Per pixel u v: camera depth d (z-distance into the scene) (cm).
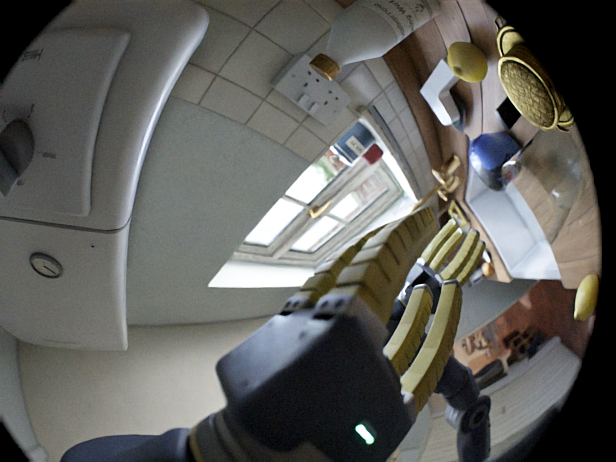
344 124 40.1
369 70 27.9
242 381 5.2
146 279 67.5
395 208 112.7
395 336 12.5
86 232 10.1
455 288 10.9
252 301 129.0
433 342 9.3
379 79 30.0
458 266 23.0
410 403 6.4
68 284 13.0
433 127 43.5
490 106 13.9
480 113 18.4
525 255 40.5
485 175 20.7
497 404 68.3
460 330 149.5
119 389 72.9
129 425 62.2
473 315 140.8
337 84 27.9
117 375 77.4
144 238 50.4
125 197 10.3
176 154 34.8
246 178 47.2
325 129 40.3
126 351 90.2
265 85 28.1
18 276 7.8
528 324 130.6
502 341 220.9
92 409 52.6
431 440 101.2
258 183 49.9
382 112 38.4
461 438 17.6
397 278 7.6
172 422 80.4
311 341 5.5
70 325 19.9
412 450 135.5
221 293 101.6
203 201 48.4
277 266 130.0
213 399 106.6
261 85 27.9
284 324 7.9
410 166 60.3
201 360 119.7
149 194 39.8
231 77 25.0
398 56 23.4
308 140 41.9
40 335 18.5
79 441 31.0
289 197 90.7
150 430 68.4
